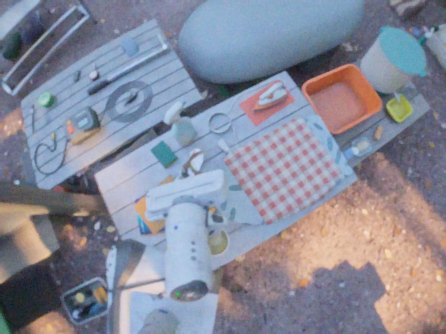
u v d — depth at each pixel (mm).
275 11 1226
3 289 1015
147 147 971
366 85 1211
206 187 522
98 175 944
